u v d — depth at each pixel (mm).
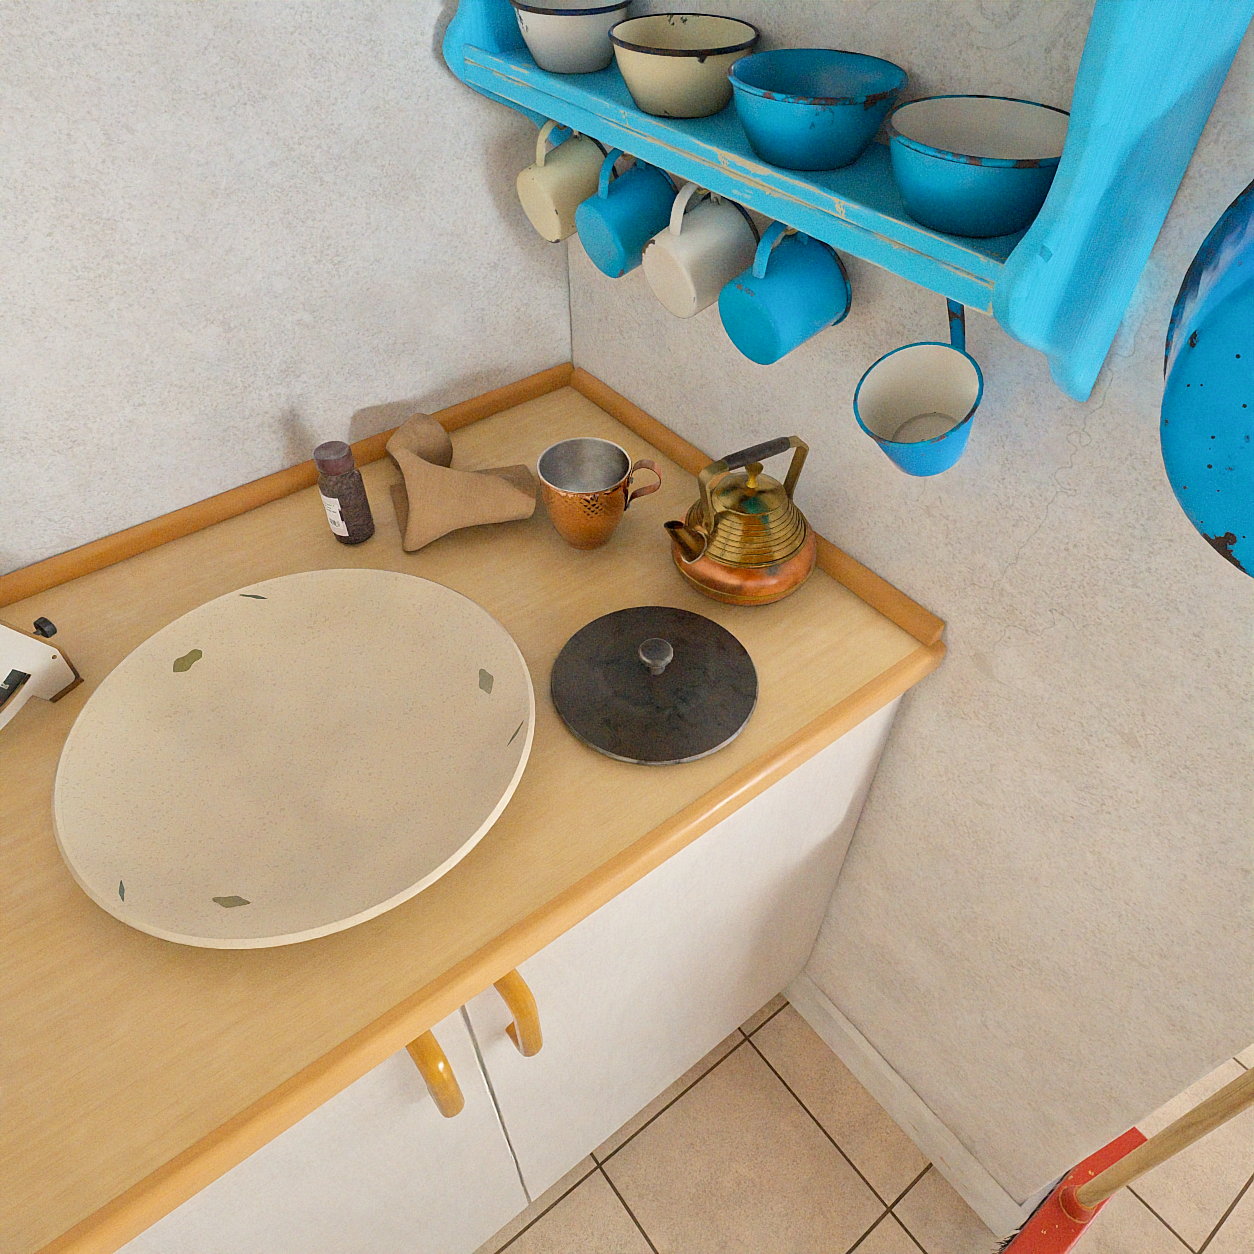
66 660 777
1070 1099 996
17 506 837
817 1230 1264
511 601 868
